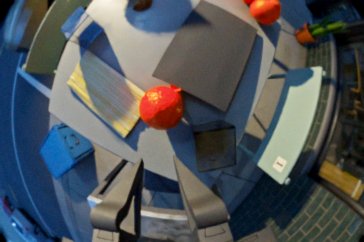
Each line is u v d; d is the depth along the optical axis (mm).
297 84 268
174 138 282
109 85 244
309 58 843
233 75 238
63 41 258
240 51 230
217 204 61
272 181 985
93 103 249
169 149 287
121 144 281
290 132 267
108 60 239
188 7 216
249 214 1020
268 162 310
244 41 226
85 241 1586
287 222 570
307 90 229
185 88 235
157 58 244
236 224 1090
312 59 796
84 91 242
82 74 233
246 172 1152
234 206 1255
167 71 228
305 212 474
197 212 58
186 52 224
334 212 229
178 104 190
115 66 243
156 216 288
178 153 289
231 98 266
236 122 278
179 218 292
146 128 275
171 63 227
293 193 684
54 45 228
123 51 236
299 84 260
